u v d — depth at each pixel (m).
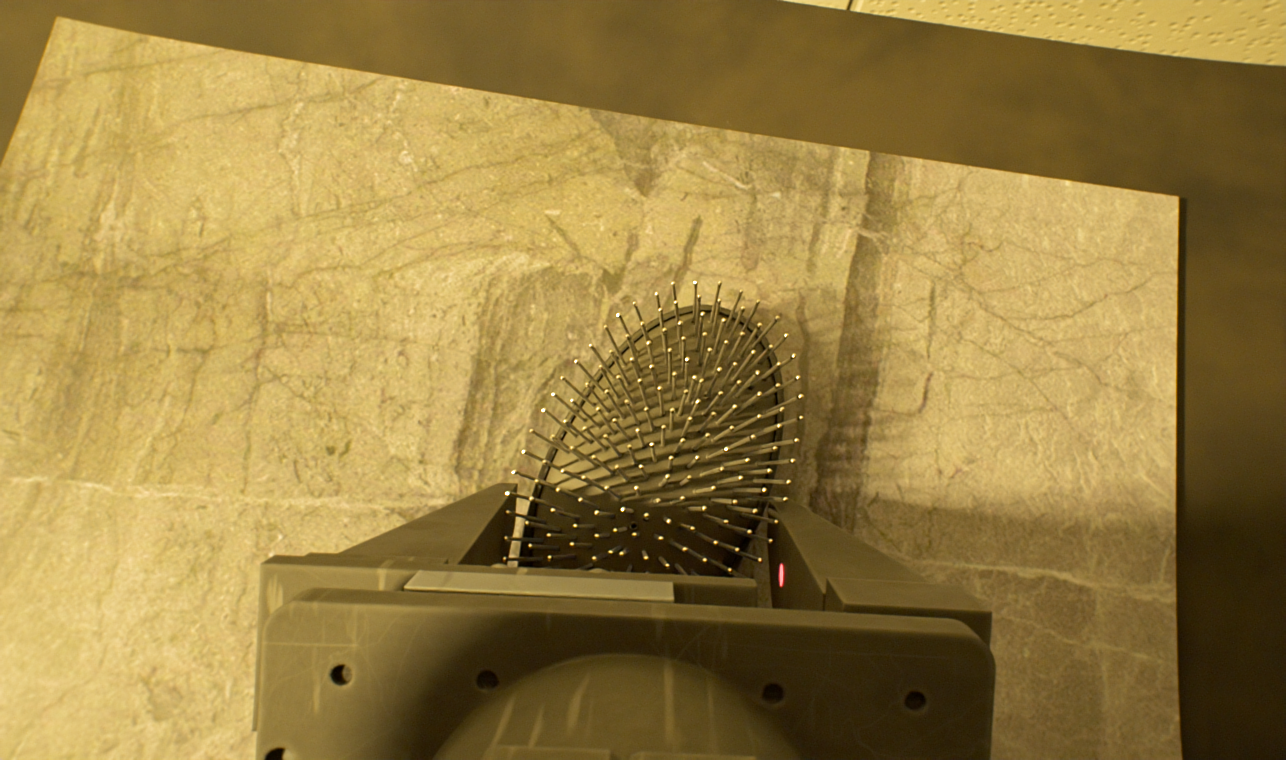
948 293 0.262
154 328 0.254
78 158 0.267
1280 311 0.266
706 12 0.289
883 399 0.253
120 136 0.269
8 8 0.283
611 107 0.279
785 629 0.119
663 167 0.270
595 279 0.260
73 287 0.256
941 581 0.240
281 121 0.271
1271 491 0.252
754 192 0.269
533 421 0.249
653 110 0.279
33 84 0.272
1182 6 0.406
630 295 0.259
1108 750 0.230
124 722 0.227
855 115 0.280
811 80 0.283
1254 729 0.236
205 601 0.235
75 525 0.239
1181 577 0.245
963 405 0.253
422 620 0.118
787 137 0.278
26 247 0.259
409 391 0.251
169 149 0.268
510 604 0.120
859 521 0.244
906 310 0.260
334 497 0.242
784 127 0.279
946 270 0.263
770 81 0.283
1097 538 0.244
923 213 0.268
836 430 0.250
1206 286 0.268
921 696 0.120
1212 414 0.257
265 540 0.239
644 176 0.269
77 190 0.264
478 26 0.286
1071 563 0.242
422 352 0.254
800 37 0.287
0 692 0.229
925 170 0.272
